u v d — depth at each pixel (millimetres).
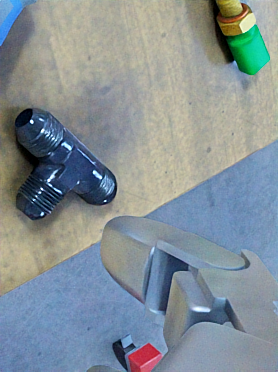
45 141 318
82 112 344
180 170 388
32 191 329
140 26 340
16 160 337
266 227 1785
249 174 1678
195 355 147
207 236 1689
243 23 345
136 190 379
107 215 376
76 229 370
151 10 339
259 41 359
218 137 393
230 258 204
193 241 214
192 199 1617
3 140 329
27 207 330
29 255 362
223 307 179
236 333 155
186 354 148
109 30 332
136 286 223
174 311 195
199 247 210
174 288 197
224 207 1679
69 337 1602
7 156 334
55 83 330
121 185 373
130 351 1618
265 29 379
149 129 367
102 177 340
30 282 1488
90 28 327
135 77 350
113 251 232
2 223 347
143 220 233
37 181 329
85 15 323
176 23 349
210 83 375
